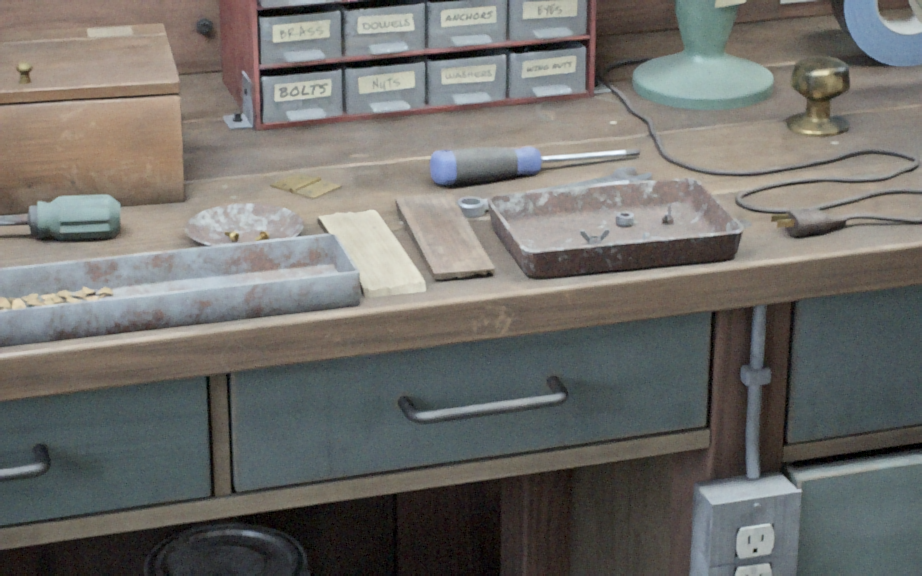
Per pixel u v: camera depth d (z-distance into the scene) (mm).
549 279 1954
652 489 2414
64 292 1911
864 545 2156
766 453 2116
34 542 1936
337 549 2831
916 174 2176
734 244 1980
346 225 2037
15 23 2358
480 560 2897
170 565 2514
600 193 2071
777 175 2173
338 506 2809
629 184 2076
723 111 2333
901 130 2284
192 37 2417
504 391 2012
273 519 2790
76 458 1918
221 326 1867
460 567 2892
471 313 1924
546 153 2224
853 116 2321
